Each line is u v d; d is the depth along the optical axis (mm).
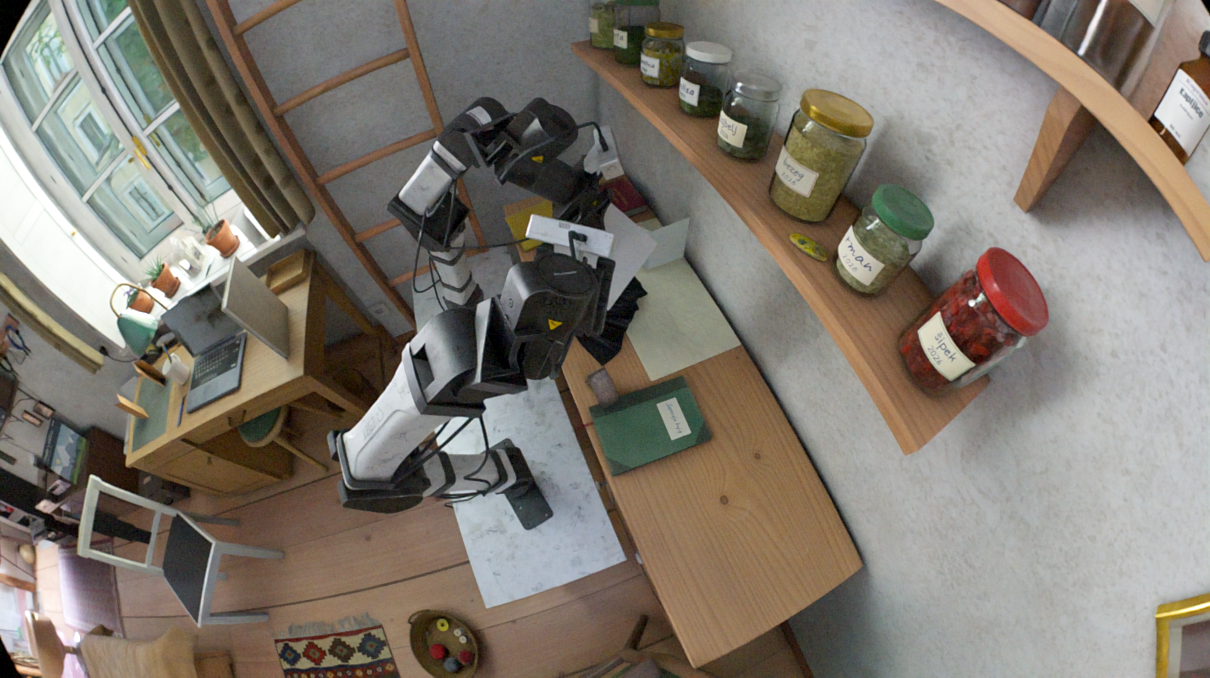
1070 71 68
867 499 594
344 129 856
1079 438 201
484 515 733
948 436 392
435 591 1247
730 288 856
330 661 1027
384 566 1277
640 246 611
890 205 280
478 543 704
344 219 1019
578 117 1187
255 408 917
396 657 1090
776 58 438
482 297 986
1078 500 198
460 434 818
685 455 748
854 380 559
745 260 754
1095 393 180
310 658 1014
